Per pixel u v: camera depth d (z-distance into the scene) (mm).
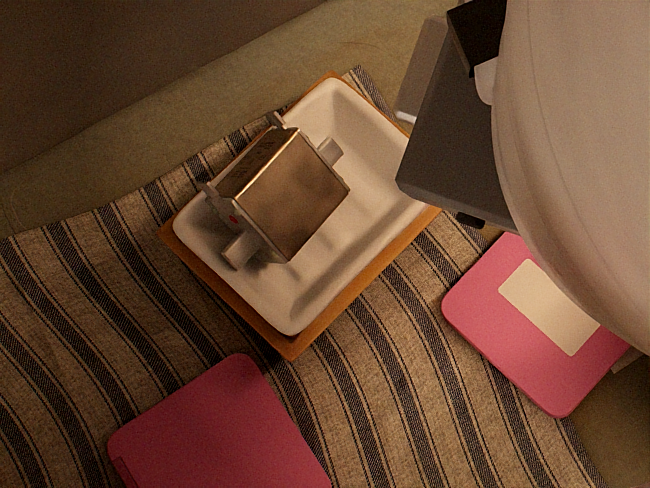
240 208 670
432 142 278
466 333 725
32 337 720
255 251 689
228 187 680
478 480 707
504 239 745
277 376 720
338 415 715
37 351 718
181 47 1103
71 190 753
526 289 735
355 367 724
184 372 718
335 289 684
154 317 728
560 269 200
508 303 732
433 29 354
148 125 769
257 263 714
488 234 757
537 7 122
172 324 727
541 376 719
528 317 730
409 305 738
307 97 725
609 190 109
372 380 722
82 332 721
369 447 710
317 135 736
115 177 756
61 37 995
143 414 700
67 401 709
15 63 989
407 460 708
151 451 694
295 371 722
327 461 706
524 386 716
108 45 1039
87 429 705
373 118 723
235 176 686
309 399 717
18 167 760
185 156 763
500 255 741
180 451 694
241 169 689
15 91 1019
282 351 683
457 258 749
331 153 717
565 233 141
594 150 109
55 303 726
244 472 693
